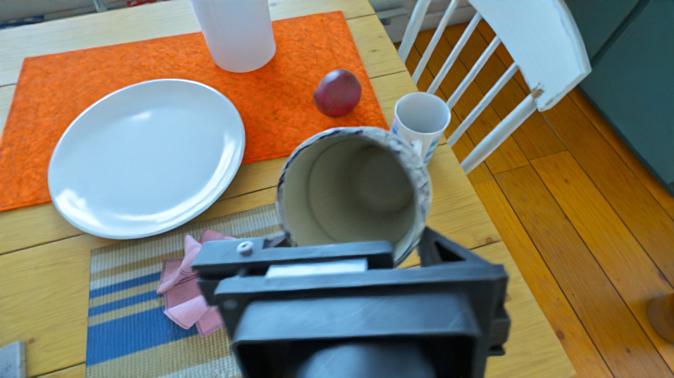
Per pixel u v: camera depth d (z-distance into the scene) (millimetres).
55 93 636
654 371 1075
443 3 1758
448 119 466
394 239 211
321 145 181
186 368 419
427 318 112
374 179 279
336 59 671
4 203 527
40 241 501
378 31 716
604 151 1472
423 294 120
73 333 441
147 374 416
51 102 625
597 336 1125
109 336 437
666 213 1331
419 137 462
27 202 527
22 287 470
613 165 1438
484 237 497
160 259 484
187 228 507
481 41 1813
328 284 126
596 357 1096
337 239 221
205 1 533
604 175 1415
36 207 528
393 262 139
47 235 505
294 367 114
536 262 1245
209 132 575
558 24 493
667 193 1373
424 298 119
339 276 129
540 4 521
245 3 545
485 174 1424
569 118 1560
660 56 1216
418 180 157
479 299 124
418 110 519
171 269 476
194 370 418
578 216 1329
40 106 621
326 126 592
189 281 466
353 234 228
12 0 1228
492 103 1608
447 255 175
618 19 1320
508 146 1490
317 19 729
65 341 436
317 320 117
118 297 460
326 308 121
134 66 667
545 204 1355
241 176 550
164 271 475
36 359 427
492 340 159
